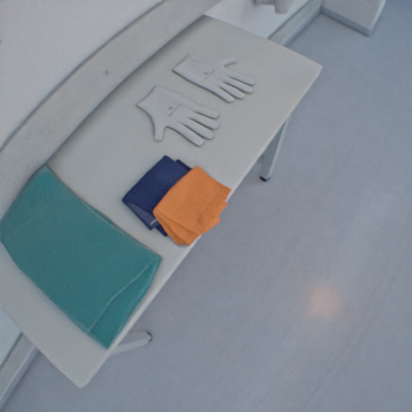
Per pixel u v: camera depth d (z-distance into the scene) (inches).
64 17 21.38
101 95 31.45
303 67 34.40
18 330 41.20
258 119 31.64
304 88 33.17
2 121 22.37
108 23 26.33
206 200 28.20
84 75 27.38
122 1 25.69
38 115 25.16
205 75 33.80
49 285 25.03
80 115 30.42
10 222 27.18
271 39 63.78
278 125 31.39
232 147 30.50
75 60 25.98
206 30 37.02
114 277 25.39
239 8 45.38
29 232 26.94
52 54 23.06
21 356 44.03
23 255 26.01
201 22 37.72
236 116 31.81
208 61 34.50
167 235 27.26
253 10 49.75
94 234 26.73
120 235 26.91
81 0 21.56
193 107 31.93
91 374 23.26
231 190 29.21
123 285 25.11
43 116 25.81
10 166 25.23
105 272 25.57
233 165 29.80
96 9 23.77
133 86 33.70
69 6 20.96
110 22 26.45
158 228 27.54
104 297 24.75
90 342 24.11
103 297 24.76
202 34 36.72
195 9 35.19
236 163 29.87
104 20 25.61
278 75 33.88
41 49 21.61
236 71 34.13
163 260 26.74
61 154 30.79
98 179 29.61
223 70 33.87
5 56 18.71
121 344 34.62
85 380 22.80
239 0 43.63
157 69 34.54
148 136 31.17
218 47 35.70
